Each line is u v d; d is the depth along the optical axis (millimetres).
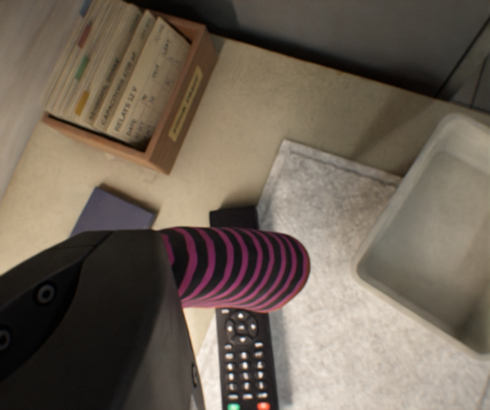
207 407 396
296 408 383
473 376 364
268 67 449
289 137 432
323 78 437
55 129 430
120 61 399
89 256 132
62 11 470
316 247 405
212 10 476
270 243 260
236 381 375
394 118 418
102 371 87
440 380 368
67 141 472
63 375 87
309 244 407
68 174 464
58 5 461
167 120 394
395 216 394
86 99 383
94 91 384
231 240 230
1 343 107
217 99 452
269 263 249
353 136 421
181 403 117
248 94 447
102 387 83
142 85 400
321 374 385
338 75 435
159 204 442
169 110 393
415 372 373
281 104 439
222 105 450
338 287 396
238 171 434
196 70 416
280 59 448
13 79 440
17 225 464
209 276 204
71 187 461
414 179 396
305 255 289
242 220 399
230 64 457
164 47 409
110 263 126
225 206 430
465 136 368
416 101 417
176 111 406
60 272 125
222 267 211
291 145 427
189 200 437
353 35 418
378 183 407
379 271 388
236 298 243
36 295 118
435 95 478
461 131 365
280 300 278
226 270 214
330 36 435
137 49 396
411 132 413
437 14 340
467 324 368
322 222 409
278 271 257
